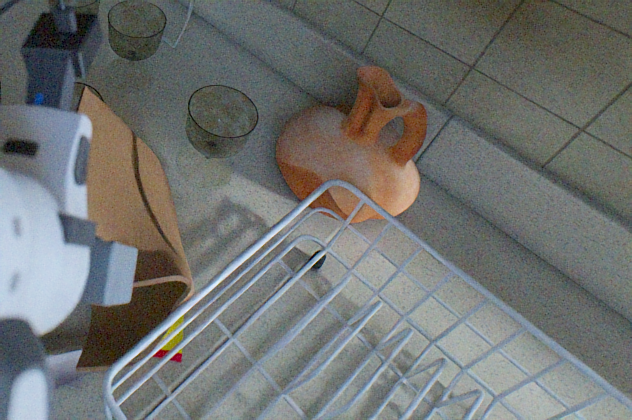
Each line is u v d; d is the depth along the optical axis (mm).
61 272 271
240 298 597
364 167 606
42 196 280
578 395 533
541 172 596
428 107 663
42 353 224
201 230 653
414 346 564
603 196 564
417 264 625
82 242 295
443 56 637
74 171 310
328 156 619
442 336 533
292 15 779
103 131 596
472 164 648
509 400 530
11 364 197
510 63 582
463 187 670
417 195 689
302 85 808
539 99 574
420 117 563
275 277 614
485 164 636
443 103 661
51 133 323
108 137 596
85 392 532
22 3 950
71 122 325
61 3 347
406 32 660
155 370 525
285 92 809
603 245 571
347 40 731
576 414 458
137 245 499
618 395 424
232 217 665
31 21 917
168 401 507
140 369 547
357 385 538
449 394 533
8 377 193
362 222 662
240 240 645
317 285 608
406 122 573
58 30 360
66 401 527
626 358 557
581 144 561
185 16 929
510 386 539
